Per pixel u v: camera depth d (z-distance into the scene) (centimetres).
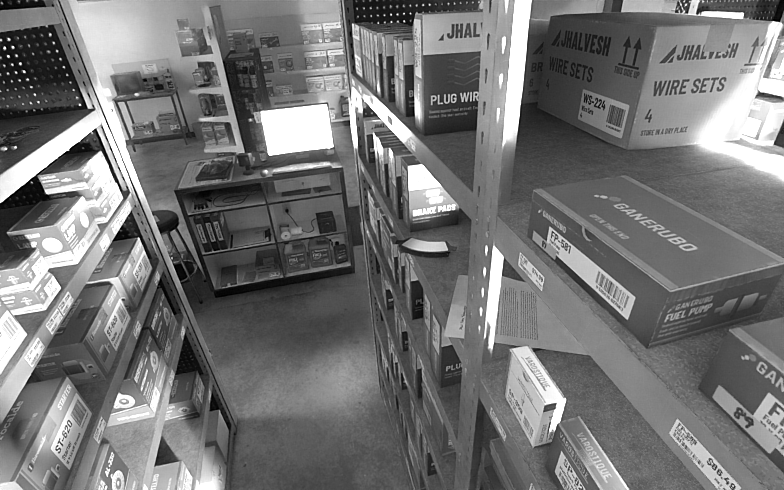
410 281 125.3
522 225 53.0
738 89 71.0
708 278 32.1
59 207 118.3
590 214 41.6
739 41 66.2
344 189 322.2
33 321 95.1
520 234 51.1
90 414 108.7
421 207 114.2
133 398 139.5
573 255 42.2
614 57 72.5
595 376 72.5
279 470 222.4
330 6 704.7
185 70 701.9
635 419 65.0
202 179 301.1
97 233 129.7
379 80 115.0
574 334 42.4
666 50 64.8
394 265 145.7
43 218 112.6
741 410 27.6
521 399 63.4
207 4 660.1
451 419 102.5
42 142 108.6
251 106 520.0
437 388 110.6
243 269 363.7
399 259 140.2
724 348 28.2
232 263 367.0
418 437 158.2
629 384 35.4
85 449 101.8
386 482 214.6
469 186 63.7
